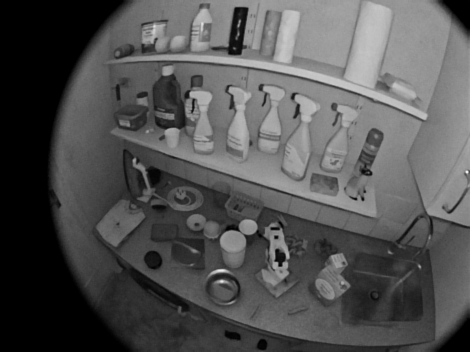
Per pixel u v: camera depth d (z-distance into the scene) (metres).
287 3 0.562
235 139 0.690
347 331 0.664
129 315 1.081
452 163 0.441
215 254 0.872
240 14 0.443
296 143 0.650
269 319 0.685
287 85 0.753
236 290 0.754
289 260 0.917
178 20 0.654
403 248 0.969
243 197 1.097
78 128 0.769
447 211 0.463
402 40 0.533
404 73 0.603
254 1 0.575
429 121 0.617
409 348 0.706
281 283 0.809
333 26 0.581
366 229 1.061
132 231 0.838
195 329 1.209
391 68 0.609
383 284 1.025
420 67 0.566
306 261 0.925
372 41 0.394
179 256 0.768
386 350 0.822
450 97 0.475
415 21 0.469
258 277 0.814
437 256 0.925
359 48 0.421
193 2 0.596
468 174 0.400
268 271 0.827
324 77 0.464
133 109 0.791
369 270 1.069
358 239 1.060
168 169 1.186
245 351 1.155
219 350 1.116
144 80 0.867
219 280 0.771
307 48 0.653
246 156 0.741
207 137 0.704
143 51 0.543
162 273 0.731
